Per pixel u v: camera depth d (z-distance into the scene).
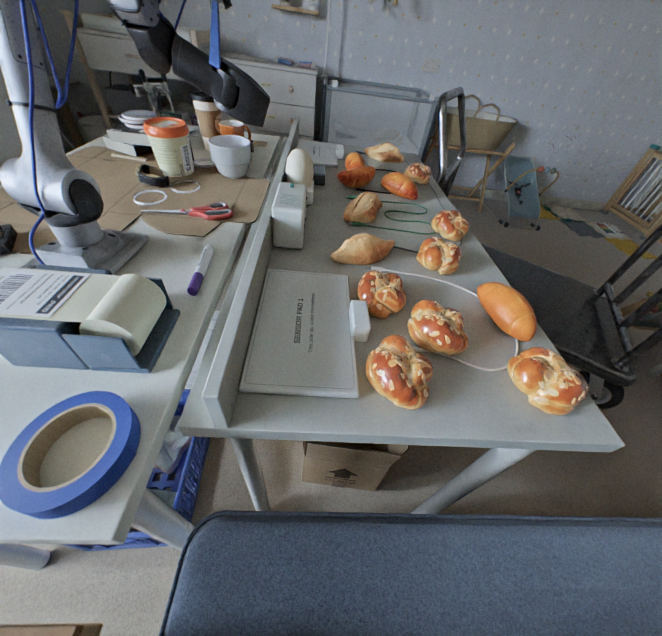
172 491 0.893
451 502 0.682
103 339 0.313
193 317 0.434
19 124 0.373
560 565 0.373
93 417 0.315
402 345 0.382
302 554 0.348
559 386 0.368
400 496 0.964
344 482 0.925
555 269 2.143
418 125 2.581
